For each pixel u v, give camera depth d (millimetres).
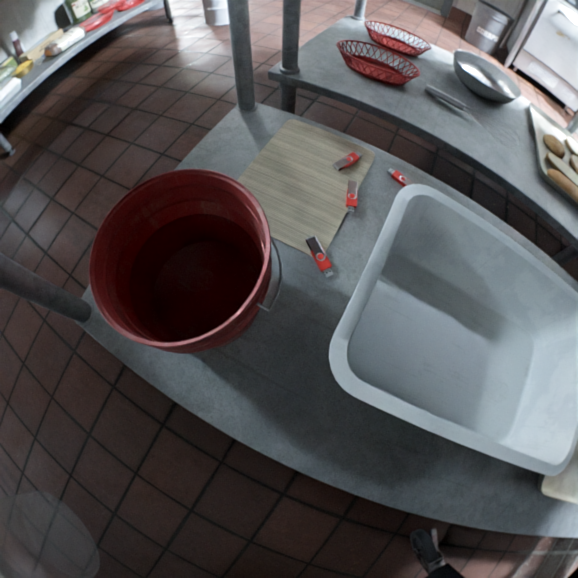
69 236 757
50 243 750
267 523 521
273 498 544
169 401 616
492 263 386
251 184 541
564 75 941
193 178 342
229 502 538
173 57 1086
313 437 401
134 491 533
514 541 437
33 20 837
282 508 535
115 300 324
